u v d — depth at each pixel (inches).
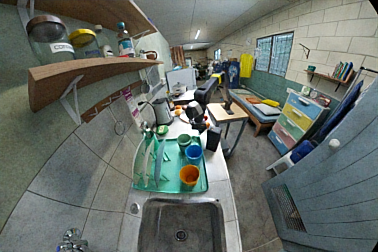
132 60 8.14
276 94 45.95
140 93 22.79
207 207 14.10
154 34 30.82
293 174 13.07
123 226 7.42
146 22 9.98
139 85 23.20
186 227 11.04
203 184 13.58
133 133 19.39
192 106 15.24
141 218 9.17
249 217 19.68
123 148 15.14
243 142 53.69
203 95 14.86
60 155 3.48
